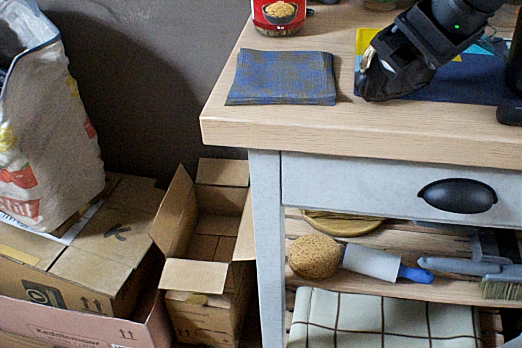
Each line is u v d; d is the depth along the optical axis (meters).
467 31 0.456
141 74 1.158
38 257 1.059
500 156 0.523
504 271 0.795
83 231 1.137
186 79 1.146
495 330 1.072
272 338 0.932
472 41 0.491
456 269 0.797
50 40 0.905
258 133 0.559
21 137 0.899
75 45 1.131
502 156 0.522
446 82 0.598
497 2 0.414
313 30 0.741
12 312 1.179
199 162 1.271
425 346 1.030
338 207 0.652
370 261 0.842
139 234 1.150
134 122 1.268
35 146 0.943
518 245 0.915
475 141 0.515
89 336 1.171
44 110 0.950
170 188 1.133
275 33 0.716
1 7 0.987
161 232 1.061
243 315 1.280
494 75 0.611
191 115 1.219
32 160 0.937
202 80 1.140
